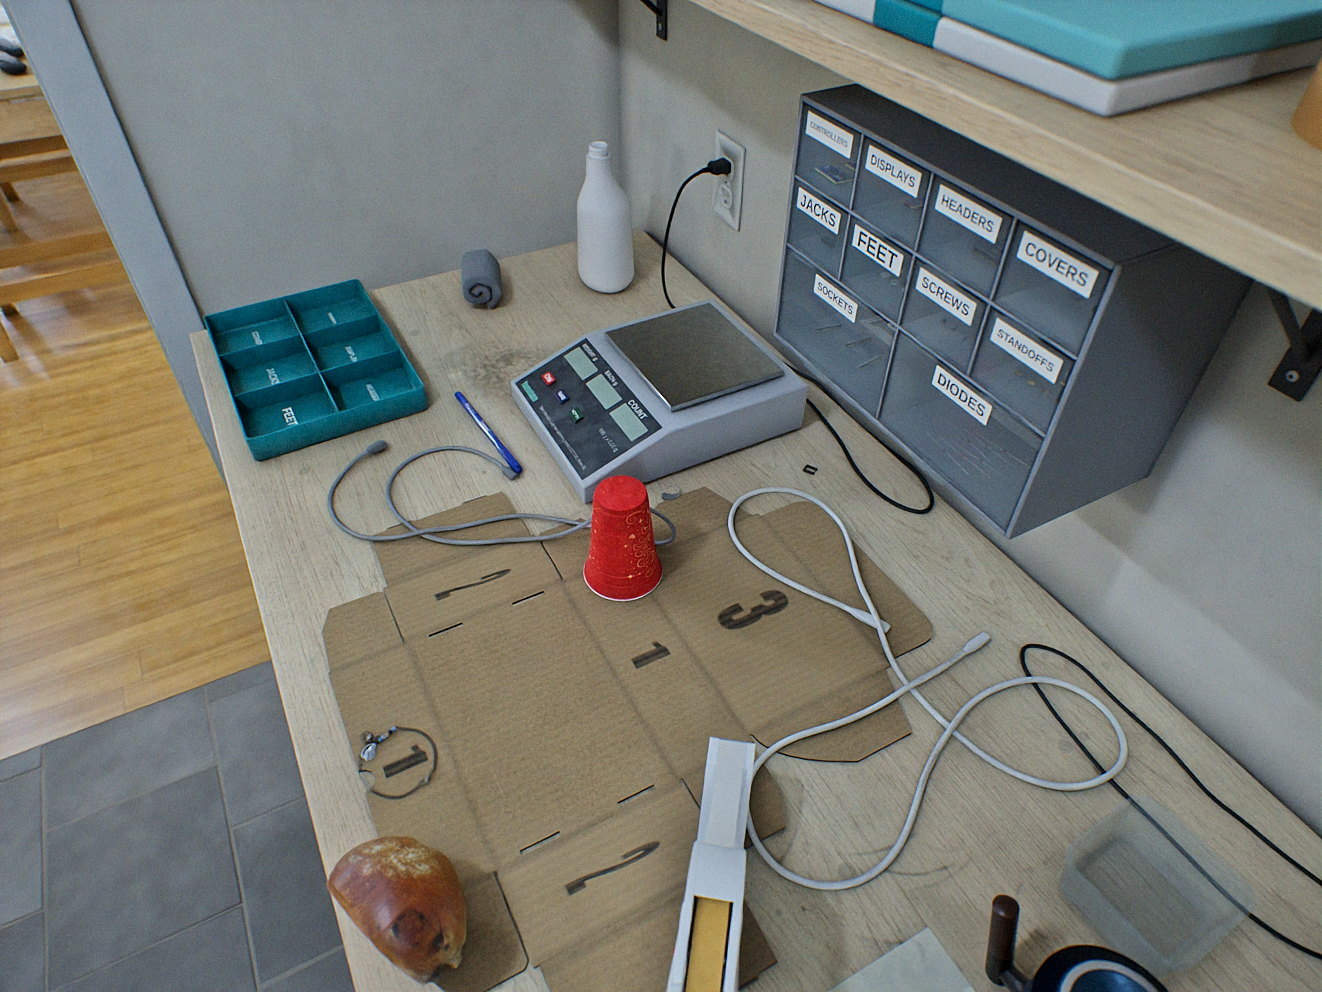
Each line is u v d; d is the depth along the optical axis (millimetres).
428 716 749
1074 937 624
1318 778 676
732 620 828
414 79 1201
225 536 2148
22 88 2298
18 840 1586
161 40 1039
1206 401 657
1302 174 387
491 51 1226
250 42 1083
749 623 825
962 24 491
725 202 1178
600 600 845
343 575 870
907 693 773
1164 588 747
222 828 1605
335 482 964
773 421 1007
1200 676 743
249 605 1989
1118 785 706
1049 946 619
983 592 859
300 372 1116
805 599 847
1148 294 541
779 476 983
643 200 1407
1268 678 686
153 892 1519
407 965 534
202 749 1723
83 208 3462
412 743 730
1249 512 656
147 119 1081
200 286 1235
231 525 2176
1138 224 547
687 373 992
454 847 665
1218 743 749
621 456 933
